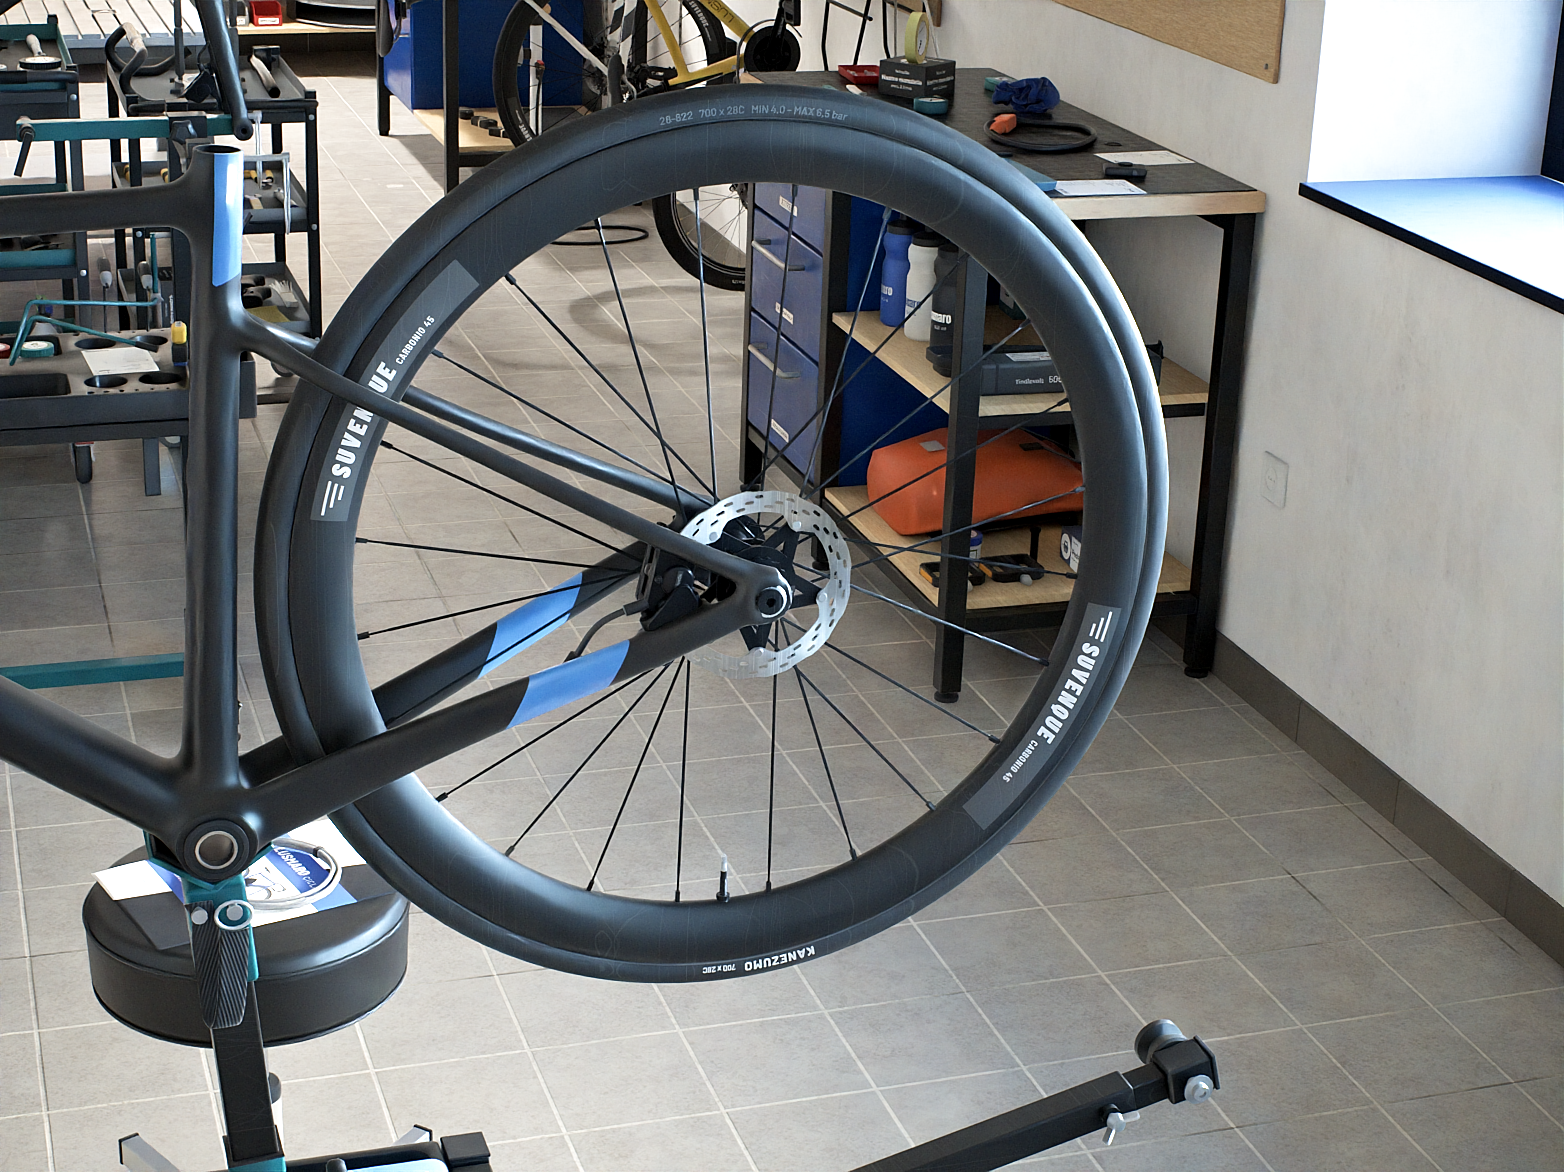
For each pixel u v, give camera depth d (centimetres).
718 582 180.7
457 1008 356.6
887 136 177.5
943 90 517.7
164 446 580.9
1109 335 188.0
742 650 480.9
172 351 426.1
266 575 174.8
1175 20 471.1
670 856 401.8
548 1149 325.1
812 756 438.2
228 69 412.3
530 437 184.1
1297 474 444.1
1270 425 451.9
